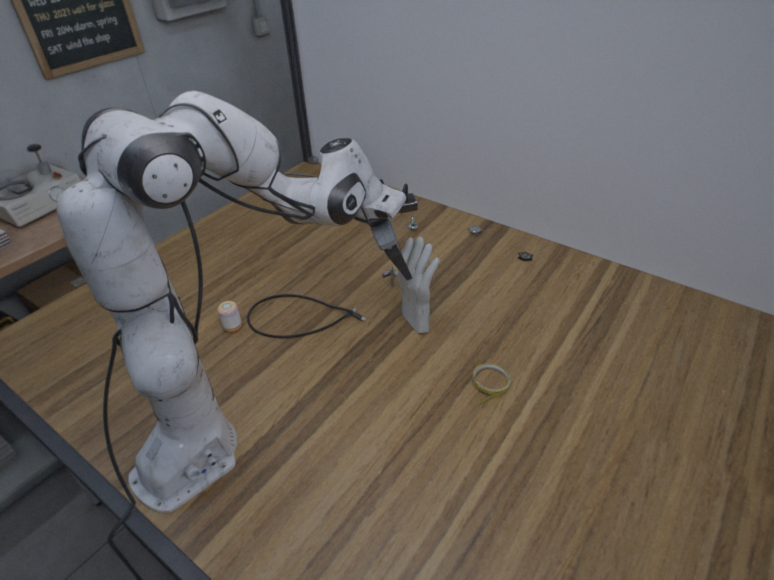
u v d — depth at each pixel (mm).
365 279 1564
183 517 1014
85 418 1199
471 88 1575
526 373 1270
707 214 1367
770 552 937
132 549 1752
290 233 1764
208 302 1501
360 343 1361
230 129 795
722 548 944
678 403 1191
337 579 920
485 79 1534
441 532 979
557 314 1427
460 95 1610
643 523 983
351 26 1712
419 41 1595
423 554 949
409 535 976
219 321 1439
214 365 1315
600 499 1021
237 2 2401
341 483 1060
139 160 677
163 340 847
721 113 1229
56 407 1226
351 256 1655
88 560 1728
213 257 1669
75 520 1834
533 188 1631
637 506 1008
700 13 1153
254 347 1359
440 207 1868
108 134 717
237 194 2810
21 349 1375
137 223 773
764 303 1401
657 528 975
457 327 1398
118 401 1235
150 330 860
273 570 934
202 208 2658
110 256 751
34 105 1895
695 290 1489
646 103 1313
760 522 979
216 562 947
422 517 1002
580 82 1380
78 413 1211
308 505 1026
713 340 1338
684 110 1271
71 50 1920
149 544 978
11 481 1848
